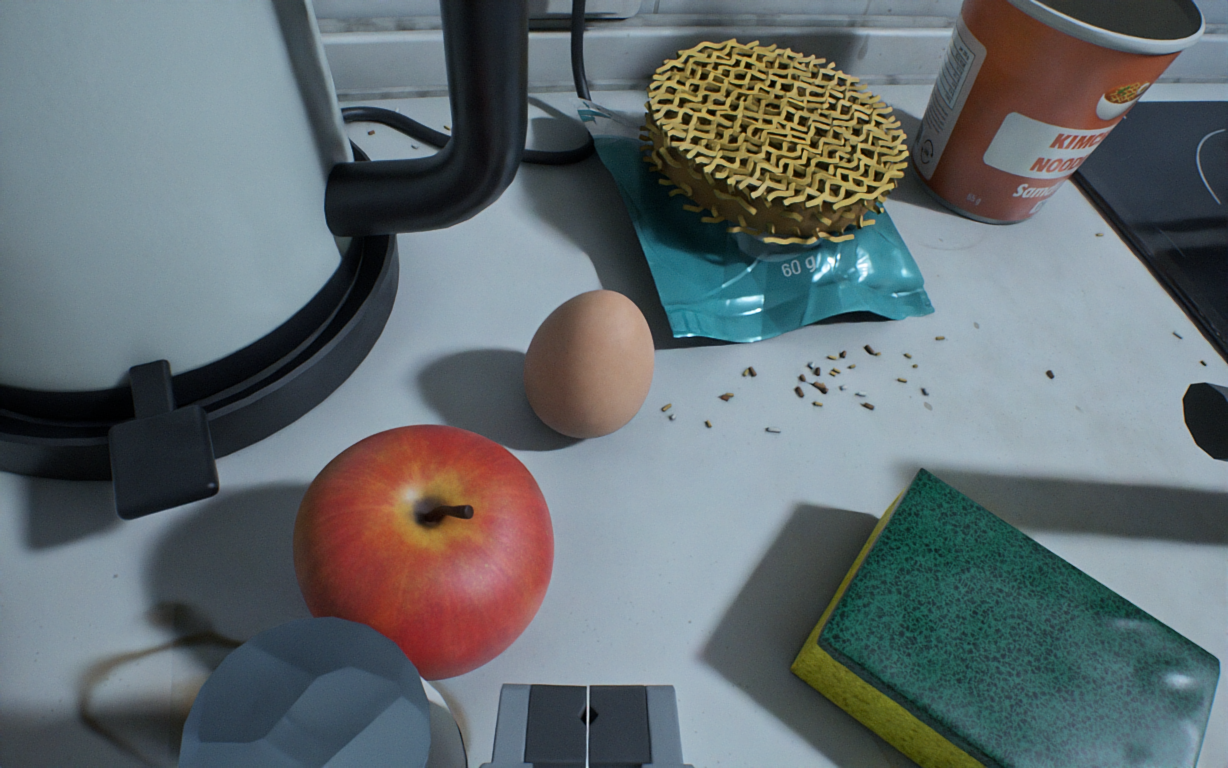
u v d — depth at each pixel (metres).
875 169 0.307
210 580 0.231
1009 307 0.348
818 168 0.300
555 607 0.240
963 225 0.379
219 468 0.253
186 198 0.201
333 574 0.179
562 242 0.335
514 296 0.314
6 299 0.198
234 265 0.223
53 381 0.222
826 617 0.226
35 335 0.208
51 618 0.218
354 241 0.277
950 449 0.296
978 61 0.332
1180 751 0.202
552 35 0.380
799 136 0.313
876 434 0.295
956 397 0.312
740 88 0.332
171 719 0.207
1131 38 0.291
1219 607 0.269
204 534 0.239
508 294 0.314
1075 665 0.213
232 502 0.247
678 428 0.286
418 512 0.191
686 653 0.237
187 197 0.201
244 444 0.255
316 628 0.127
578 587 0.245
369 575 0.177
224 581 0.232
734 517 0.267
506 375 0.290
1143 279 0.373
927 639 0.214
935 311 0.340
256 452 0.258
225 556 0.236
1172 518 0.289
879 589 0.222
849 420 0.298
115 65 0.171
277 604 0.230
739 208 0.297
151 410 0.216
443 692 0.221
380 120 0.367
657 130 0.312
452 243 0.327
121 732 0.204
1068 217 0.395
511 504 0.194
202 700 0.118
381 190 0.244
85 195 0.185
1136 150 0.434
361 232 0.254
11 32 0.156
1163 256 0.378
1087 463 0.300
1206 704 0.210
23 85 0.163
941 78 0.362
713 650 0.238
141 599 0.225
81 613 0.220
